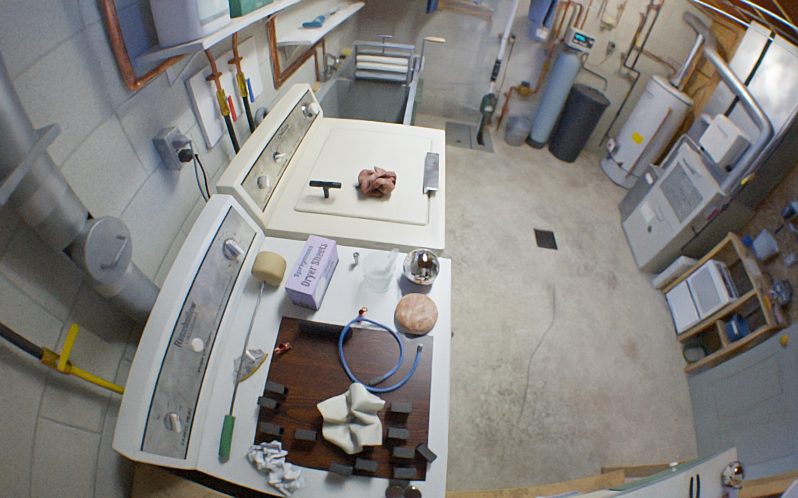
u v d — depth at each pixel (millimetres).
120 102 387
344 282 803
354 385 603
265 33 893
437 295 816
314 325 672
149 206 566
